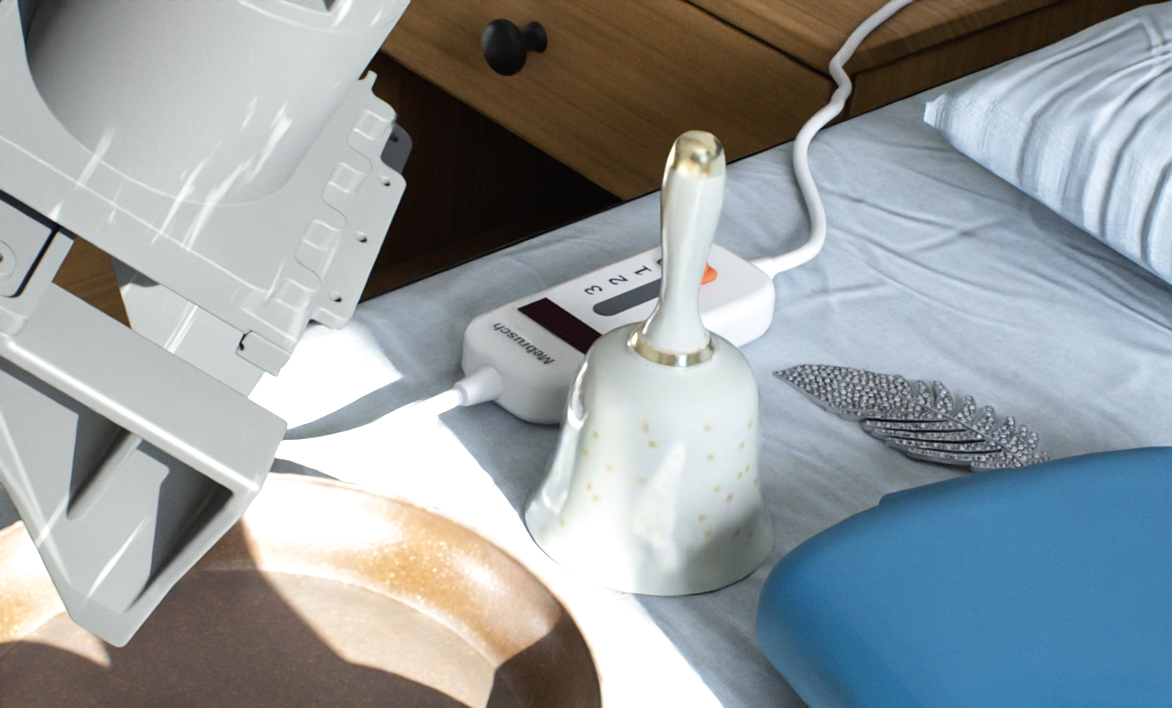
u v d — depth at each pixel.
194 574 0.827
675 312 0.833
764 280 0.977
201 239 0.472
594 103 1.425
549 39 1.436
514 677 0.796
